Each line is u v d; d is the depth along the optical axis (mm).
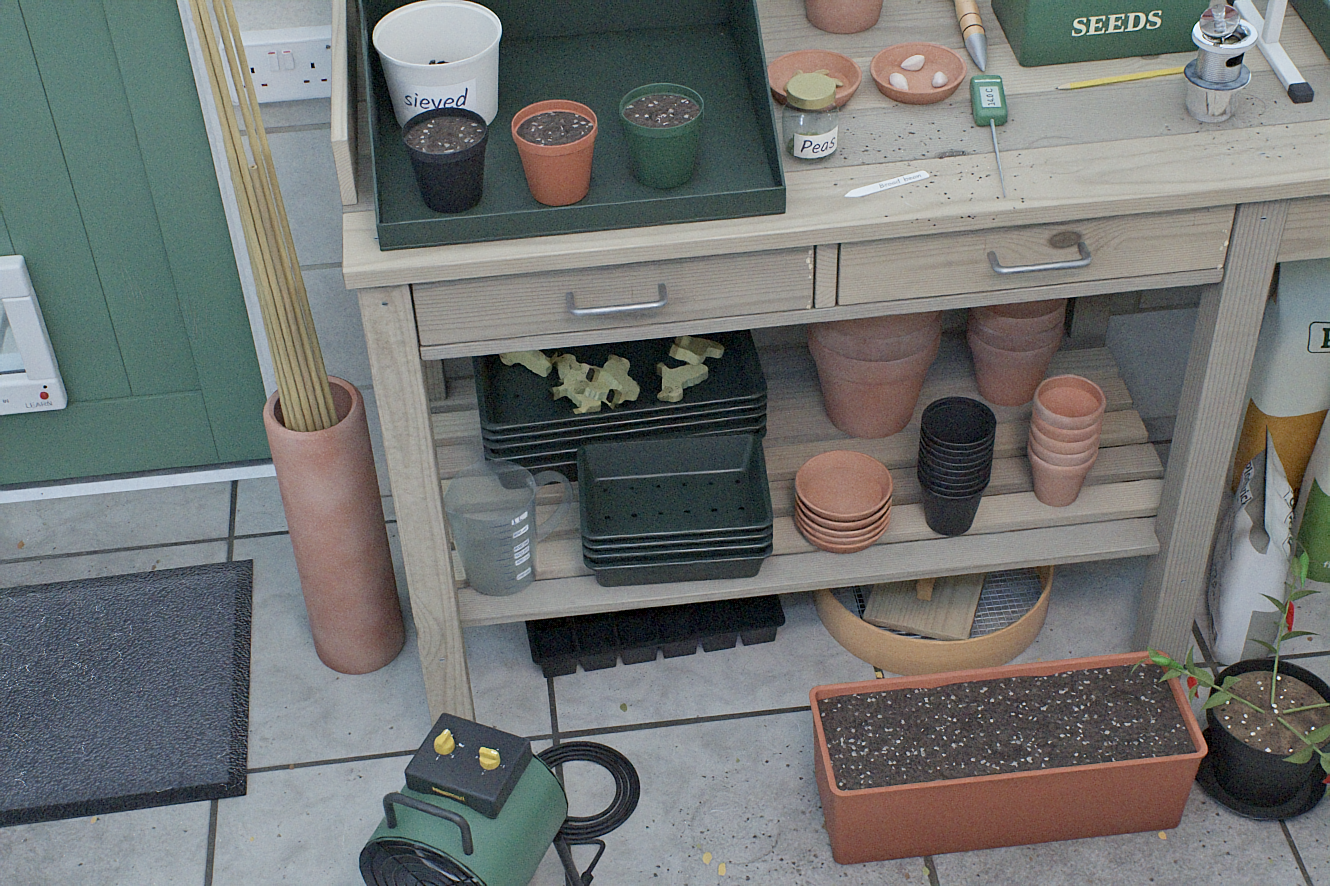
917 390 2645
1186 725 2464
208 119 2615
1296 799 2550
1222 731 2466
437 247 2053
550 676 2740
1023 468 2634
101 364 2921
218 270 2822
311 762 2652
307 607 2711
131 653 2794
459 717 2342
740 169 2132
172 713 2710
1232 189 2089
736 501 2522
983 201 2084
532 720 2690
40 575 2928
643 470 2557
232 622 2834
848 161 2147
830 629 2782
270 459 3084
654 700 2711
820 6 2325
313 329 2350
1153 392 3069
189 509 3023
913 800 2411
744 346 2657
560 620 2805
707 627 2795
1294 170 2106
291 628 2832
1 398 2904
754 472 2521
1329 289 2721
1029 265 2115
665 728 2674
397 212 2092
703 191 2103
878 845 2471
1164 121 2184
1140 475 2630
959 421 2495
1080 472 2516
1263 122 2175
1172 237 2154
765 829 2545
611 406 2607
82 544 2974
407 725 2691
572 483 2639
